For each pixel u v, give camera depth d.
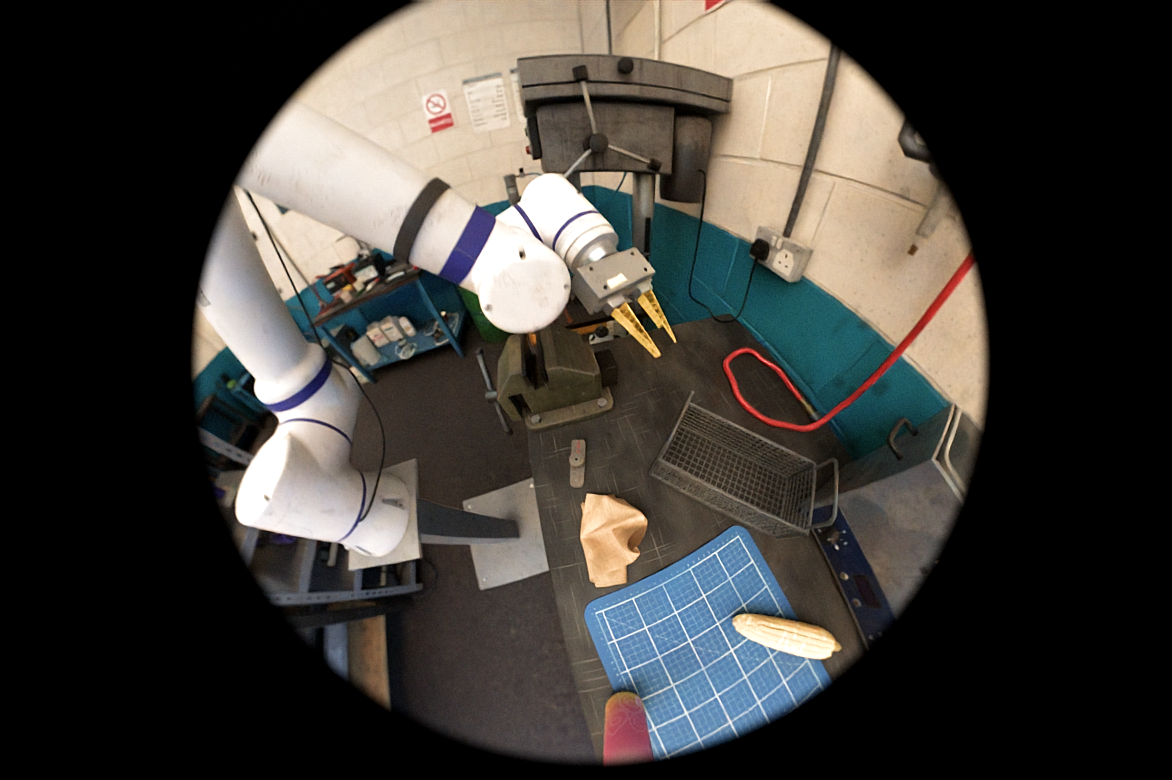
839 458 0.307
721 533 0.279
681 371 0.512
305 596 0.243
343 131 0.071
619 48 0.559
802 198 0.301
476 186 1.420
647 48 0.441
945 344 0.129
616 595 0.237
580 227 0.282
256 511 0.100
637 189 0.540
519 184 1.514
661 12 0.290
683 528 0.296
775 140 0.299
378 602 0.541
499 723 0.319
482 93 0.917
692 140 0.411
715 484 0.336
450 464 1.254
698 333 0.595
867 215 0.202
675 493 0.337
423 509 0.450
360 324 1.856
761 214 0.435
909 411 0.194
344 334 1.636
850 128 0.155
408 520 0.343
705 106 0.330
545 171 0.448
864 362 0.281
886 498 0.125
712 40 0.254
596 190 1.651
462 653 0.537
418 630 0.576
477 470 1.229
